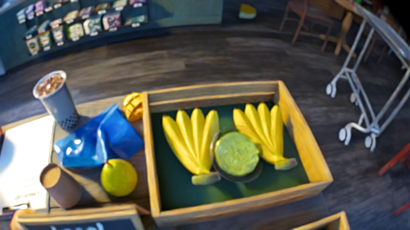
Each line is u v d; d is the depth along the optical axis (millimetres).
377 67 2200
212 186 475
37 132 557
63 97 475
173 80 1745
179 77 1764
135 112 565
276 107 519
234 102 603
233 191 469
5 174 484
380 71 2154
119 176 412
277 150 466
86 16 1589
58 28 1603
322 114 1604
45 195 461
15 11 1324
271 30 2311
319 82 1821
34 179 481
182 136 490
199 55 1936
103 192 476
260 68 1862
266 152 470
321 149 1429
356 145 1457
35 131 560
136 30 2039
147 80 1748
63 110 499
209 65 1855
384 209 1172
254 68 1857
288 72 1859
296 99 1673
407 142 1507
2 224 414
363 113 1282
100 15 1722
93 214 303
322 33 2473
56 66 1944
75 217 298
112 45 2074
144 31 2096
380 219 1137
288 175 488
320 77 1865
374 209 1180
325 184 413
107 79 1771
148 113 486
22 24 1502
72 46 2009
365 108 1692
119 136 487
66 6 1557
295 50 2093
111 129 486
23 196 455
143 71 1812
